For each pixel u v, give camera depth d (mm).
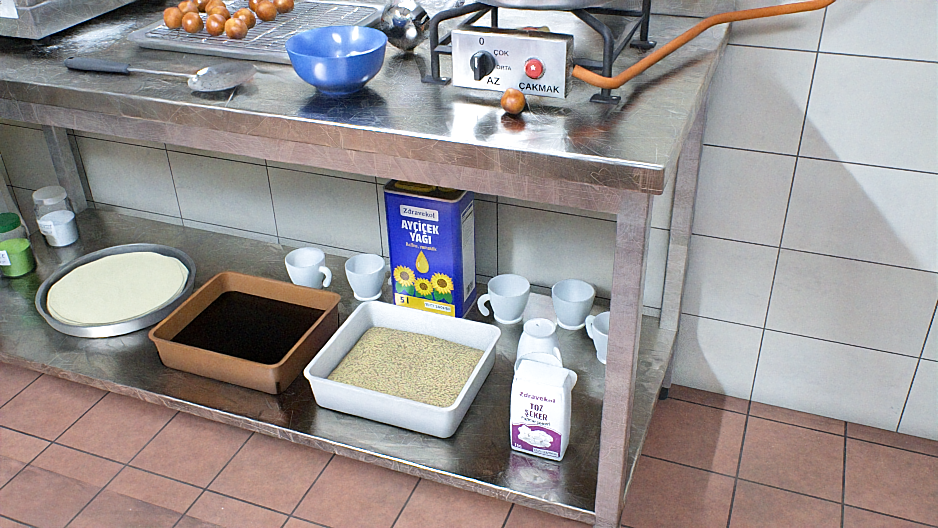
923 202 1593
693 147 1630
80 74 1388
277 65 1399
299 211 2170
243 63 1363
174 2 1739
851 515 1670
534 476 1507
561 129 1150
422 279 1876
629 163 1061
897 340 1750
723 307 1860
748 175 1691
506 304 1846
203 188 2253
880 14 1463
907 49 1475
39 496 1771
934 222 1604
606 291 1950
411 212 1795
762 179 1684
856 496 1710
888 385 1808
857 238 1674
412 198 1777
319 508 1722
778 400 1927
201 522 1701
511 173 1130
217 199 2254
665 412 1931
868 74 1517
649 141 1110
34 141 2402
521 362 1504
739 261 1791
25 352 1851
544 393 1468
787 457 1804
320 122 1201
